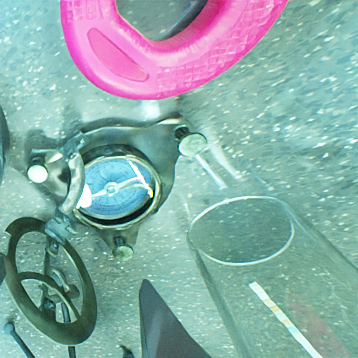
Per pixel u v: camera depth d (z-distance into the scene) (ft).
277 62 0.543
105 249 0.801
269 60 0.543
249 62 0.548
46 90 0.616
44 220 0.783
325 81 0.550
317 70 0.543
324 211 0.665
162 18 0.531
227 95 0.577
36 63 0.593
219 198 0.682
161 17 0.531
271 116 0.586
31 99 0.629
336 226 0.678
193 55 0.479
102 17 0.469
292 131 0.595
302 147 0.607
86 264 0.838
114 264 0.823
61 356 1.067
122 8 0.532
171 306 0.867
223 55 0.474
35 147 0.682
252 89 0.568
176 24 0.533
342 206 0.654
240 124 0.599
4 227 0.816
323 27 0.514
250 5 0.443
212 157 0.638
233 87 0.570
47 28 0.561
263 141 0.610
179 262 0.786
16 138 0.678
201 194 0.683
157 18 0.532
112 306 0.905
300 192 0.651
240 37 0.461
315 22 0.512
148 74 0.501
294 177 0.637
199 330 0.896
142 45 0.483
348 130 0.583
